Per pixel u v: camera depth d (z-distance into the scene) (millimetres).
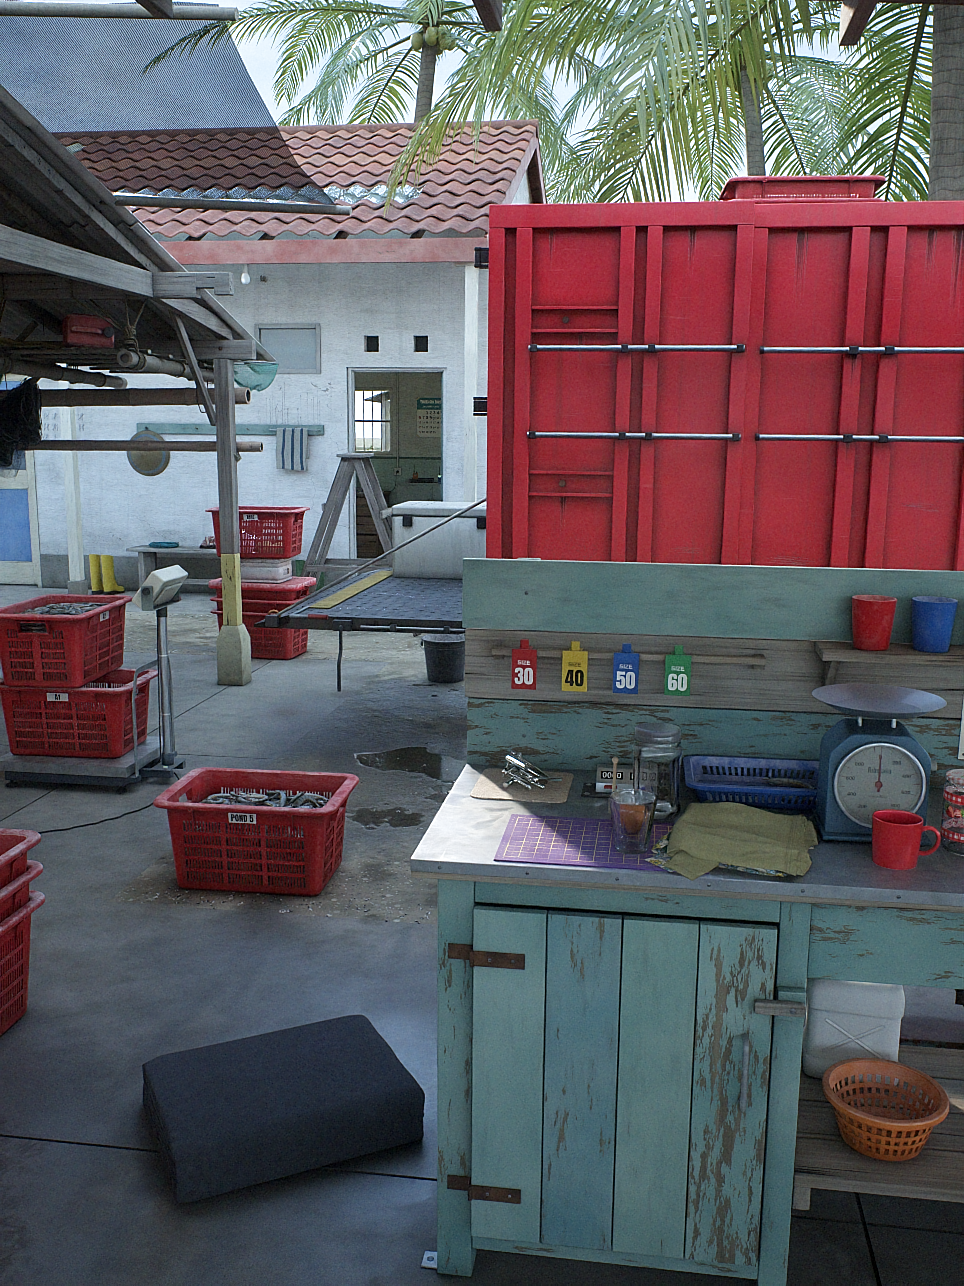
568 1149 2055
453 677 7155
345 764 5416
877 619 2264
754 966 1943
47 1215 2314
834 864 1981
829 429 4514
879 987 2277
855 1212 2348
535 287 4472
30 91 4310
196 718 6233
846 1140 2114
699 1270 2087
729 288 4372
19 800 4851
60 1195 2374
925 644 2272
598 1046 2010
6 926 2893
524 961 1998
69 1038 2980
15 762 4964
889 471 4511
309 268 10187
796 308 4450
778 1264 2062
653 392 4438
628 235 4346
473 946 2010
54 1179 2424
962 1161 2075
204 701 6617
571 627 2459
